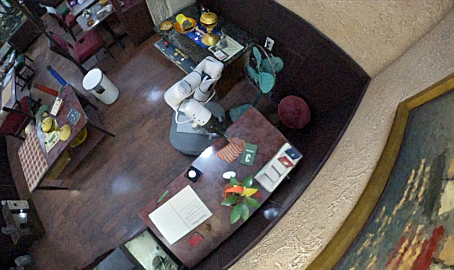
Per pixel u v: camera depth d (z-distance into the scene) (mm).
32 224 1360
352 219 246
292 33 1041
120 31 2264
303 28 938
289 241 426
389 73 560
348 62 831
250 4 1104
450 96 149
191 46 1337
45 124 973
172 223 817
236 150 914
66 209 1550
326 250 241
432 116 194
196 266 781
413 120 259
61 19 1790
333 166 562
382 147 352
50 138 1214
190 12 1469
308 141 1113
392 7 402
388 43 542
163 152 1739
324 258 227
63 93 1345
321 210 422
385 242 157
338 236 244
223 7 1337
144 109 1874
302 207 534
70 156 1562
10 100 1291
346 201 352
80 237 1462
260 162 910
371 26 566
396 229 154
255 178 872
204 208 839
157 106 1879
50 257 1336
